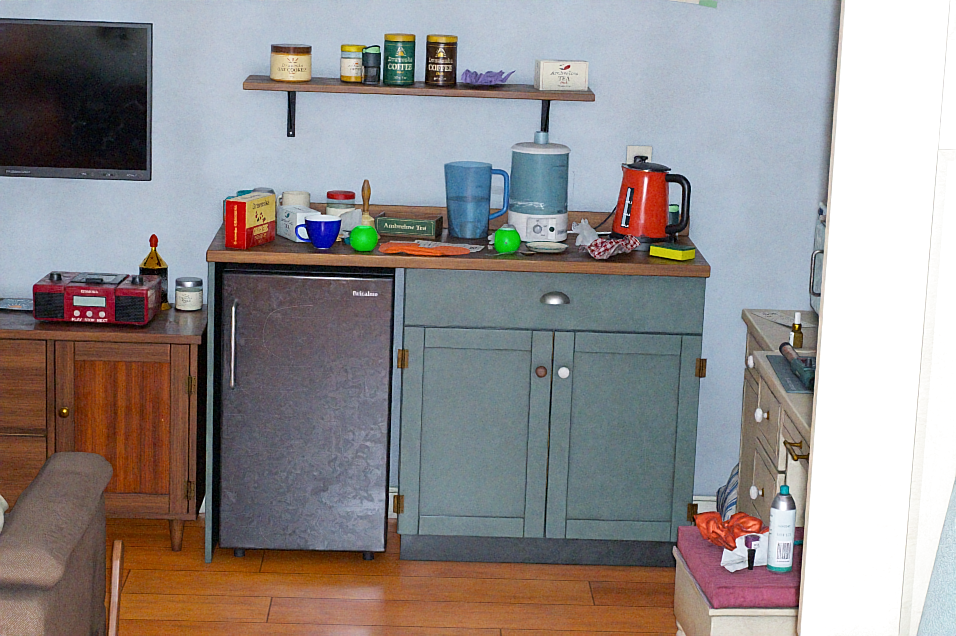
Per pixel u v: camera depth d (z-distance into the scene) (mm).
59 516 3996
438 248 5631
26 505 4040
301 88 5716
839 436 2385
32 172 5846
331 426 5634
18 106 5807
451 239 5813
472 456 5686
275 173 5982
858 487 2396
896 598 2420
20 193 5973
